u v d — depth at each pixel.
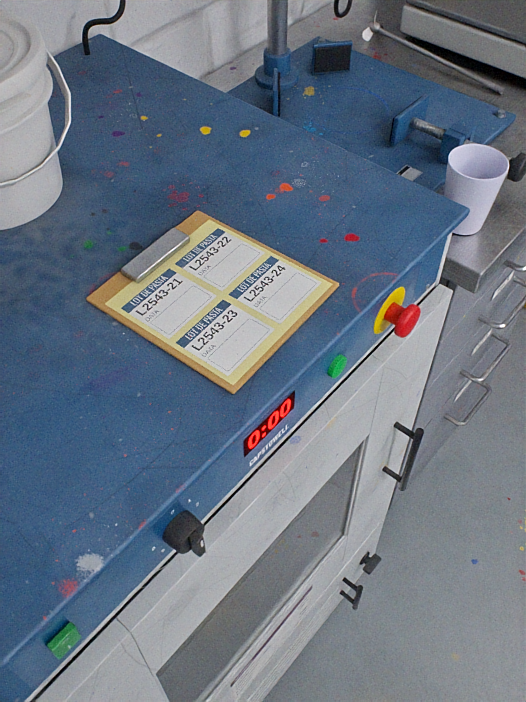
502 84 1.229
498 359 1.380
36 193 0.745
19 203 0.736
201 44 1.236
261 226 0.755
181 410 0.604
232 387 0.613
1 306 0.683
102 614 0.590
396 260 0.720
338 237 0.743
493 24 1.206
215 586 0.726
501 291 1.273
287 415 0.690
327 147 0.845
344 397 0.758
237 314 0.666
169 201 0.783
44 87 0.699
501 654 1.480
